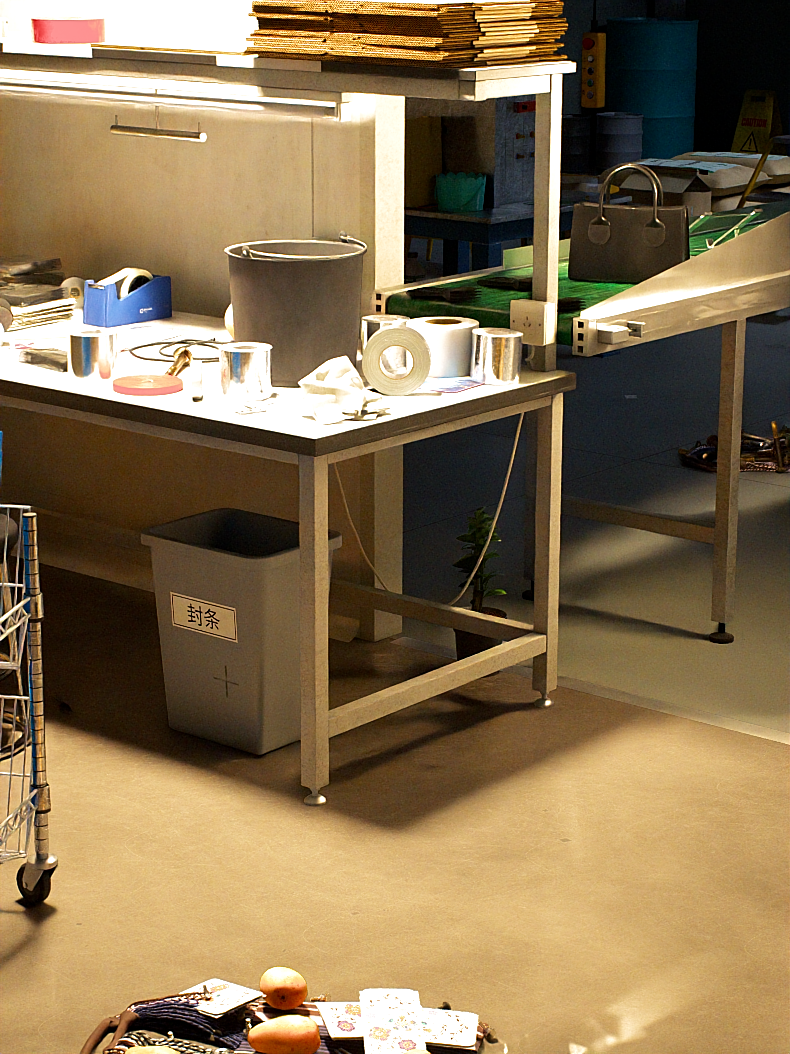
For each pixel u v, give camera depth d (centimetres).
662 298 524.6
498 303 520.3
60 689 529.9
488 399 478.2
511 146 882.4
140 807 461.0
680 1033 369.5
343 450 450.3
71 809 459.8
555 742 497.6
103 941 401.5
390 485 559.2
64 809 459.8
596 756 489.5
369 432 450.4
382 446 459.3
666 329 521.7
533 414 587.7
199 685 494.6
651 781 475.7
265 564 473.6
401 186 544.0
